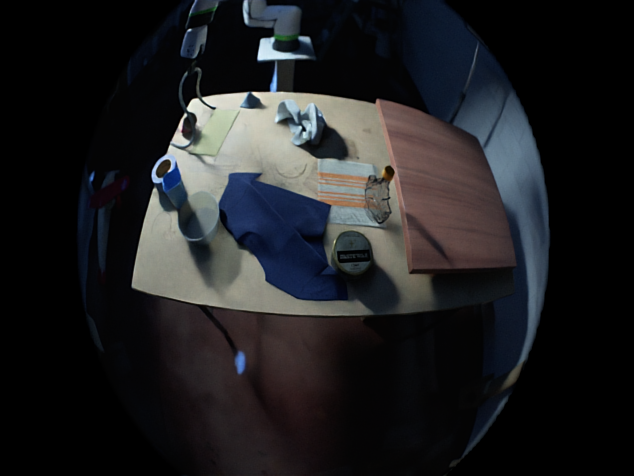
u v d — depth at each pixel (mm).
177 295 561
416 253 592
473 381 1169
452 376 1266
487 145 1304
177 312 1276
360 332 1368
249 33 2894
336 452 1050
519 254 971
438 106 2003
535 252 757
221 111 845
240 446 1002
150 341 1158
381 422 1144
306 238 665
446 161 758
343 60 2606
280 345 1295
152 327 1199
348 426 1130
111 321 1108
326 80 2332
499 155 1161
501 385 729
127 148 1768
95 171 1625
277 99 897
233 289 591
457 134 855
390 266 661
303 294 605
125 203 1515
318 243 662
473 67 877
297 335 1328
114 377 890
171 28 2886
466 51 1200
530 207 822
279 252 632
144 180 1623
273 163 758
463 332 1401
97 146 1815
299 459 1013
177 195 607
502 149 1107
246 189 695
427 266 581
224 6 4302
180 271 588
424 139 785
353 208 719
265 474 931
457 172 746
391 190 768
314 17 3341
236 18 3398
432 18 1549
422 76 2234
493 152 1236
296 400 1176
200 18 419
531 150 682
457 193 702
